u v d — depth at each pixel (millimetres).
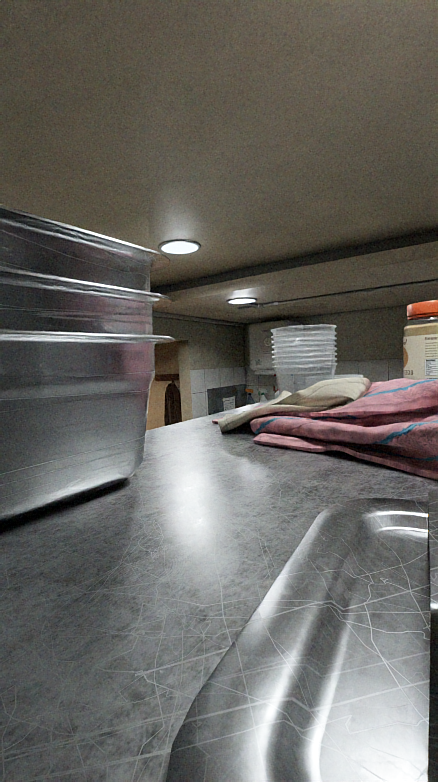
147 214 1341
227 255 1907
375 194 1262
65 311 196
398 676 88
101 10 554
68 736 77
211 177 1097
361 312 3196
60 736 77
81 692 89
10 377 173
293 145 950
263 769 64
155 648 102
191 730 72
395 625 105
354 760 69
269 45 637
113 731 78
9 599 127
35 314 182
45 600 126
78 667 96
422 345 611
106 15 563
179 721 80
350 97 778
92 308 209
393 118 853
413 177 1148
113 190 1144
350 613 111
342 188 1208
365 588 123
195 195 1210
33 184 1075
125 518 194
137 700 86
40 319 184
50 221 175
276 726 73
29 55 627
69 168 1002
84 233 194
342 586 121
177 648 102
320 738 74
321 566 129
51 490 199
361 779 66
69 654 101
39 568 148
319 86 742
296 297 2412
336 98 780
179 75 696
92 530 181
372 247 1797
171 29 595
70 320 198
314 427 322
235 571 139
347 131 899
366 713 79
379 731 74
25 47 611
